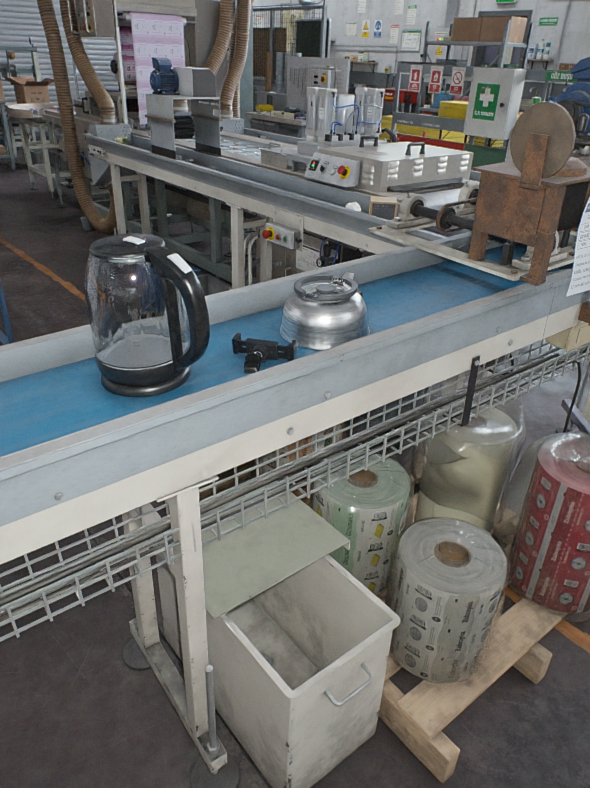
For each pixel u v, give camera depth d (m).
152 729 1.444
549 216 1.104
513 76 4.257
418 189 2.816
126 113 4.304
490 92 4.424
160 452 0.920
